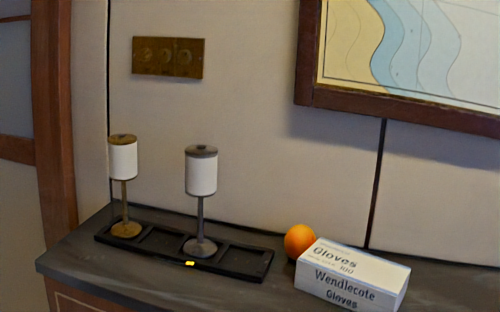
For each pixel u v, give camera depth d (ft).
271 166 3.437
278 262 3.202
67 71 3.688
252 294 2.806
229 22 3.212
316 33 2.949
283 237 3.573
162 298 2.681
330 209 3.394
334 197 3.358
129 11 3.415
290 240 3.148
